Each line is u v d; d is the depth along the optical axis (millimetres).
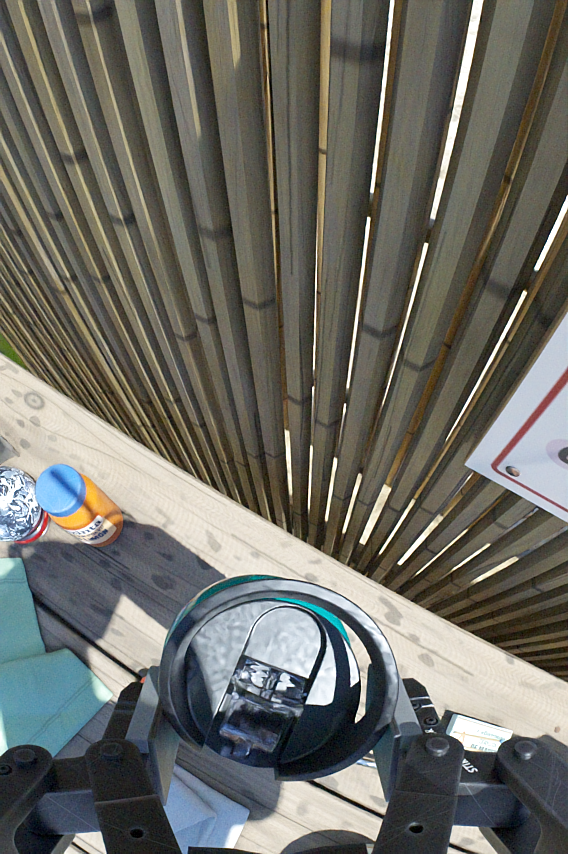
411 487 447
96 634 496
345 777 441
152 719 120
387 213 219
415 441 388
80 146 299
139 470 559
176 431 722
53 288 510
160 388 593
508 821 98
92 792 91
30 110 281
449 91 162
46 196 367
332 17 151
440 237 215
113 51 217
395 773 115
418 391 332
